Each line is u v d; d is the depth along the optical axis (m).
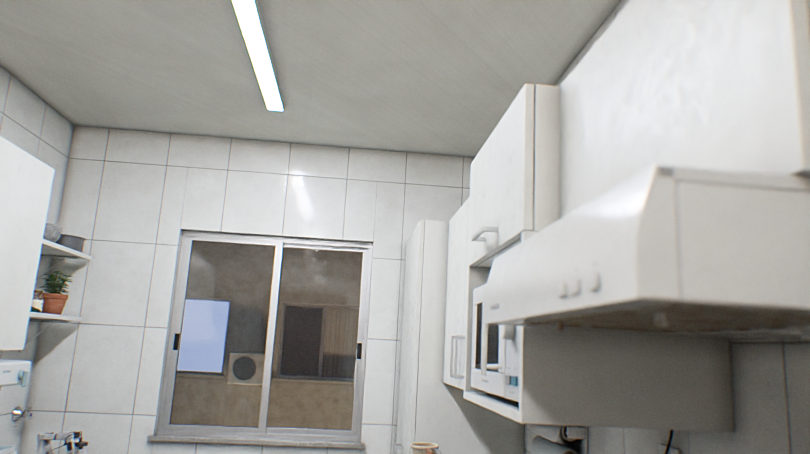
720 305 0.537
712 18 0.695
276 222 3.078
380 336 3.018
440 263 2.501
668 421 1.111
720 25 0.678
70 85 2.578
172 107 2.765
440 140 3.017
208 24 2.021
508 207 1.283
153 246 2.995
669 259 0.521
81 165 3.037
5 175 1.944
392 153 3.211
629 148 0.886
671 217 0.529
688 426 1.113
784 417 0.999
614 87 0.954
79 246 2.803
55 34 2.142
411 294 2.680
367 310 3.088
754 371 1.080
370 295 3.053
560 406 1.097
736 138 0.635
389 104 2.605
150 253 2.987
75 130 3.069
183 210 3.044
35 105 2.695
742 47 0.636
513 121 1.292
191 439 2.817
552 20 1.891
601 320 0.872
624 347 1.130
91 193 3.015
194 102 2.694
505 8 1.838
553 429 1.850
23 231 2.073
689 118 0.729
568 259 0.684
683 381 1.128
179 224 3.028
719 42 0.678
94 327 2.894
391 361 3.000
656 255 0.521
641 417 1.107
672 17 0.787
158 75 2.435
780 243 0.534
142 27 2.063
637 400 1.113
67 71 2.441
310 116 2.788
